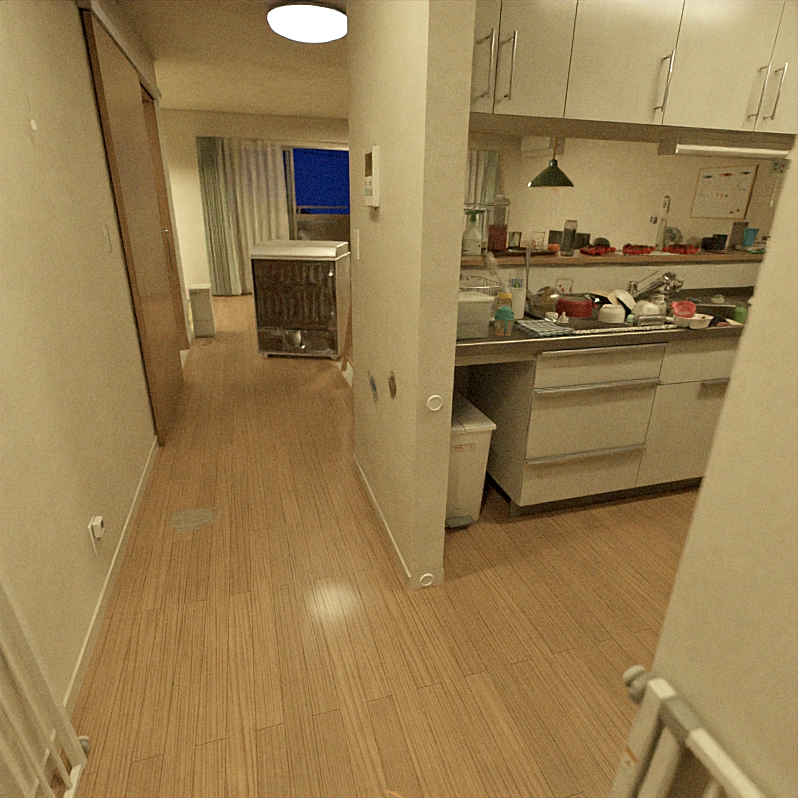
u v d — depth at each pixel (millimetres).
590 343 1941
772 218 4320
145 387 2717
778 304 470
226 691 1450
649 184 5574
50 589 1336
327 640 1623
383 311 1851
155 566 1937
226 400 3549
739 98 2055
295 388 3797
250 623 1684
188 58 4150
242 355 4581
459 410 2191
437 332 1501
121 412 2193
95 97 2259
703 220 4965
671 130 2122
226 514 2264
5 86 1353
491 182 7815
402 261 1573
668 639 642
